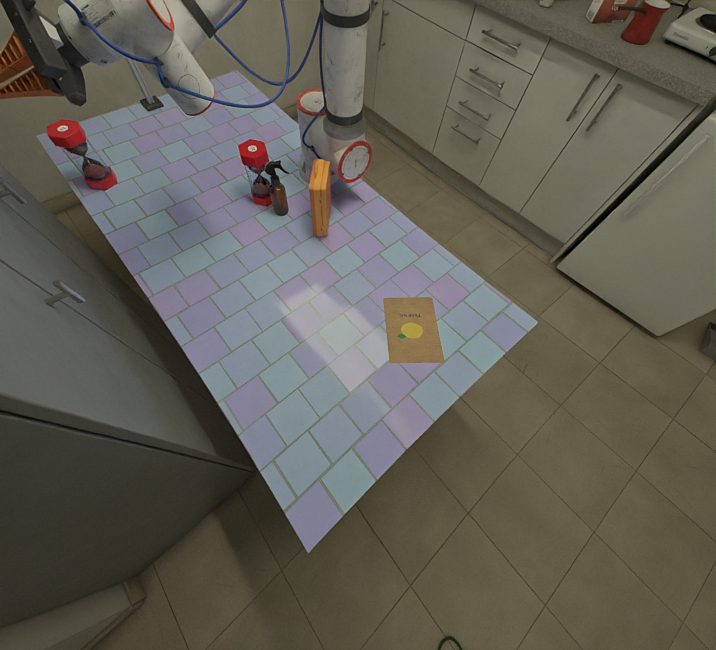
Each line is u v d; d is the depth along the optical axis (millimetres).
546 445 1433
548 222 1786
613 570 1242
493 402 1511
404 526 1272
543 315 1744
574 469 1394
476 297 886
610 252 1596
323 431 705
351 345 804
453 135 1938
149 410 638
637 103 1290
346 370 772
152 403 679
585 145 1482
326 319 838
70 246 960
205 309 840
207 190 1047
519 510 1315
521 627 1157
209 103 651
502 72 1578
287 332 816
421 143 2147
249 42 2012
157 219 980
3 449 372
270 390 744
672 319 1564
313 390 747
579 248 1692
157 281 876
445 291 893
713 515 1339
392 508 1297
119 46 540
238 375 759
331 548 1232
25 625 767
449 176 2192
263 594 1170
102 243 1873
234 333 810
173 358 1193
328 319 838
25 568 597
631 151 1378
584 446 1439
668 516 1331
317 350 795
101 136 1143
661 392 1567
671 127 1257
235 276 893
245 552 1221
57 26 528
